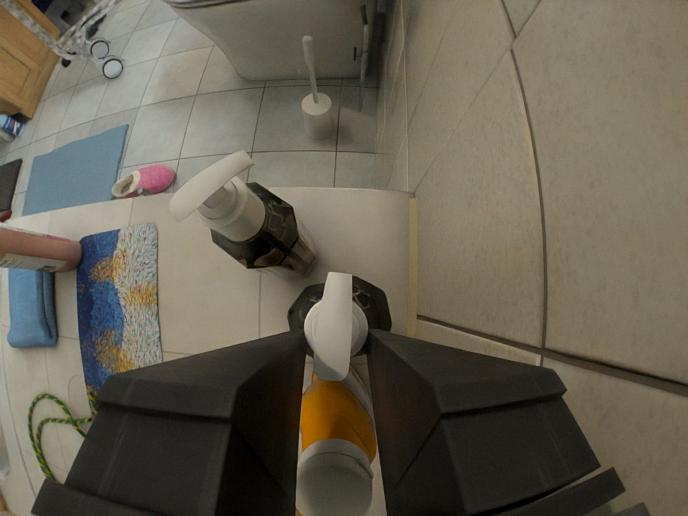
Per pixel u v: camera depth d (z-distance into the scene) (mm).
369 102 854
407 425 52
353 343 112
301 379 105
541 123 83
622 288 55
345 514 101
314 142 835
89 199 745
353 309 117
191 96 798
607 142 55
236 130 813
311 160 834
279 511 51
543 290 93
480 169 140
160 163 786
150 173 718
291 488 66
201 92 801
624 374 54
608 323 60
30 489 226
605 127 55
